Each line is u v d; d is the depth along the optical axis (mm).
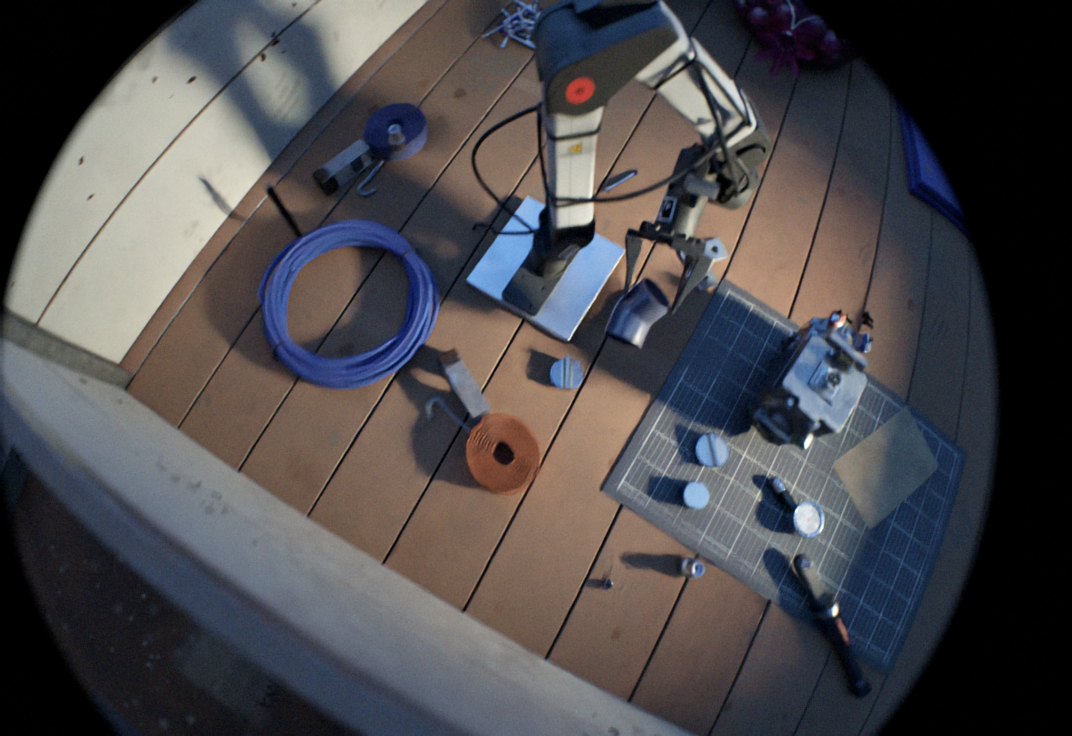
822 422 576
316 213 792
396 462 685
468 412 703
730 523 665
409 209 795
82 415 441
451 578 645
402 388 714
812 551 655
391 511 667
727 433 700
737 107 407
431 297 720
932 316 765
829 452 694
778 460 690
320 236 733
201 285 756
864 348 611
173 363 719
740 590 643
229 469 651
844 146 863
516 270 750
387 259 770
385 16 856
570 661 618
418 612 513
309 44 732
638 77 381
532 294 728
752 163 492
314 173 768
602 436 699
